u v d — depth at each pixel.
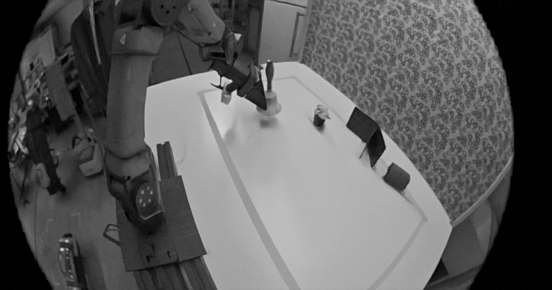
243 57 3.186
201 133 0.549
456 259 0.358
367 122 0.557
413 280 0.244
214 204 0.400
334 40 0.742
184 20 0.259
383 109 0.629
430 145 0.451
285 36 1.252
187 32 4.596
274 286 0.283
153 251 0.249
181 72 2.647
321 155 0.533
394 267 0.288
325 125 0.633
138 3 0.129
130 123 0.186
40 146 0.630
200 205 0.393
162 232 0.284
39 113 0.627
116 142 0.183
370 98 0.676
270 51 1.505
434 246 0.300
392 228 0.369
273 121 0.617
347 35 0.663
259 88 0.502
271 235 0.363
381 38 0.518
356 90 0.733
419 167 0.511
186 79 0.774
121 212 0.297
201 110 0.625
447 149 0.378
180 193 0.358
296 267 0.314
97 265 0.696
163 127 0.551
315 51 0.884
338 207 0.418
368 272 0.293
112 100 0.170
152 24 0.159
